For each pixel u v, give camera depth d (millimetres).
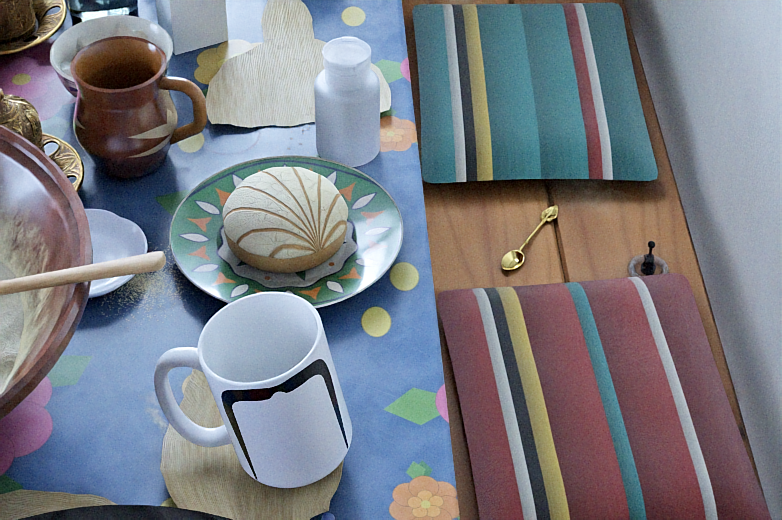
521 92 1980
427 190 1925
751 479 1575
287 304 1168
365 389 1272
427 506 1189
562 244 1859
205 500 1187
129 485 1202
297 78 1558
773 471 1661
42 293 1227
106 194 1438
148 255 1152
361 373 1284
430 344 1307
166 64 1504
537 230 1869
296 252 1329
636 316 1710
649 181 1938
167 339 1310
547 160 1912
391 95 1542
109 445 1230
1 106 1370
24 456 1222
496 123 1942
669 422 1603
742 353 1768
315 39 1604
